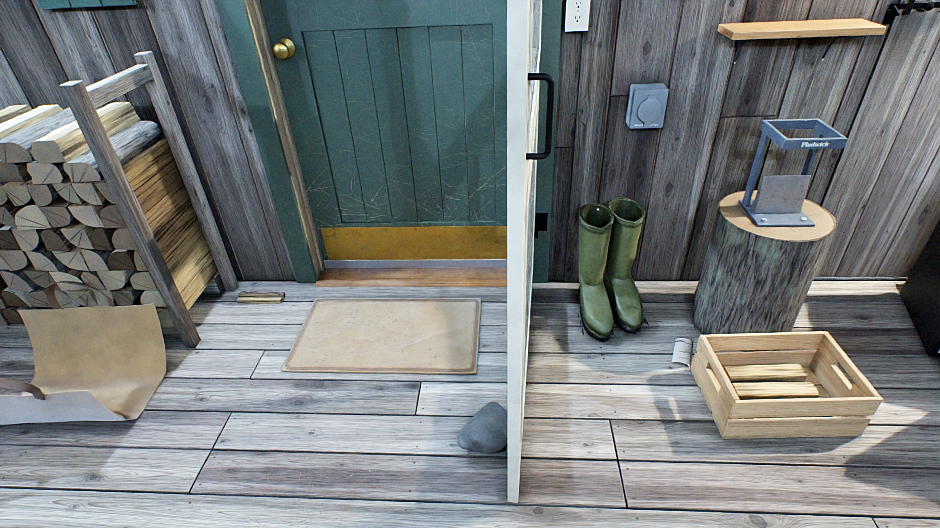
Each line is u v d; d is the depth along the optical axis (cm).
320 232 225.9
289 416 168.5
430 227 220.7
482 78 185.3
